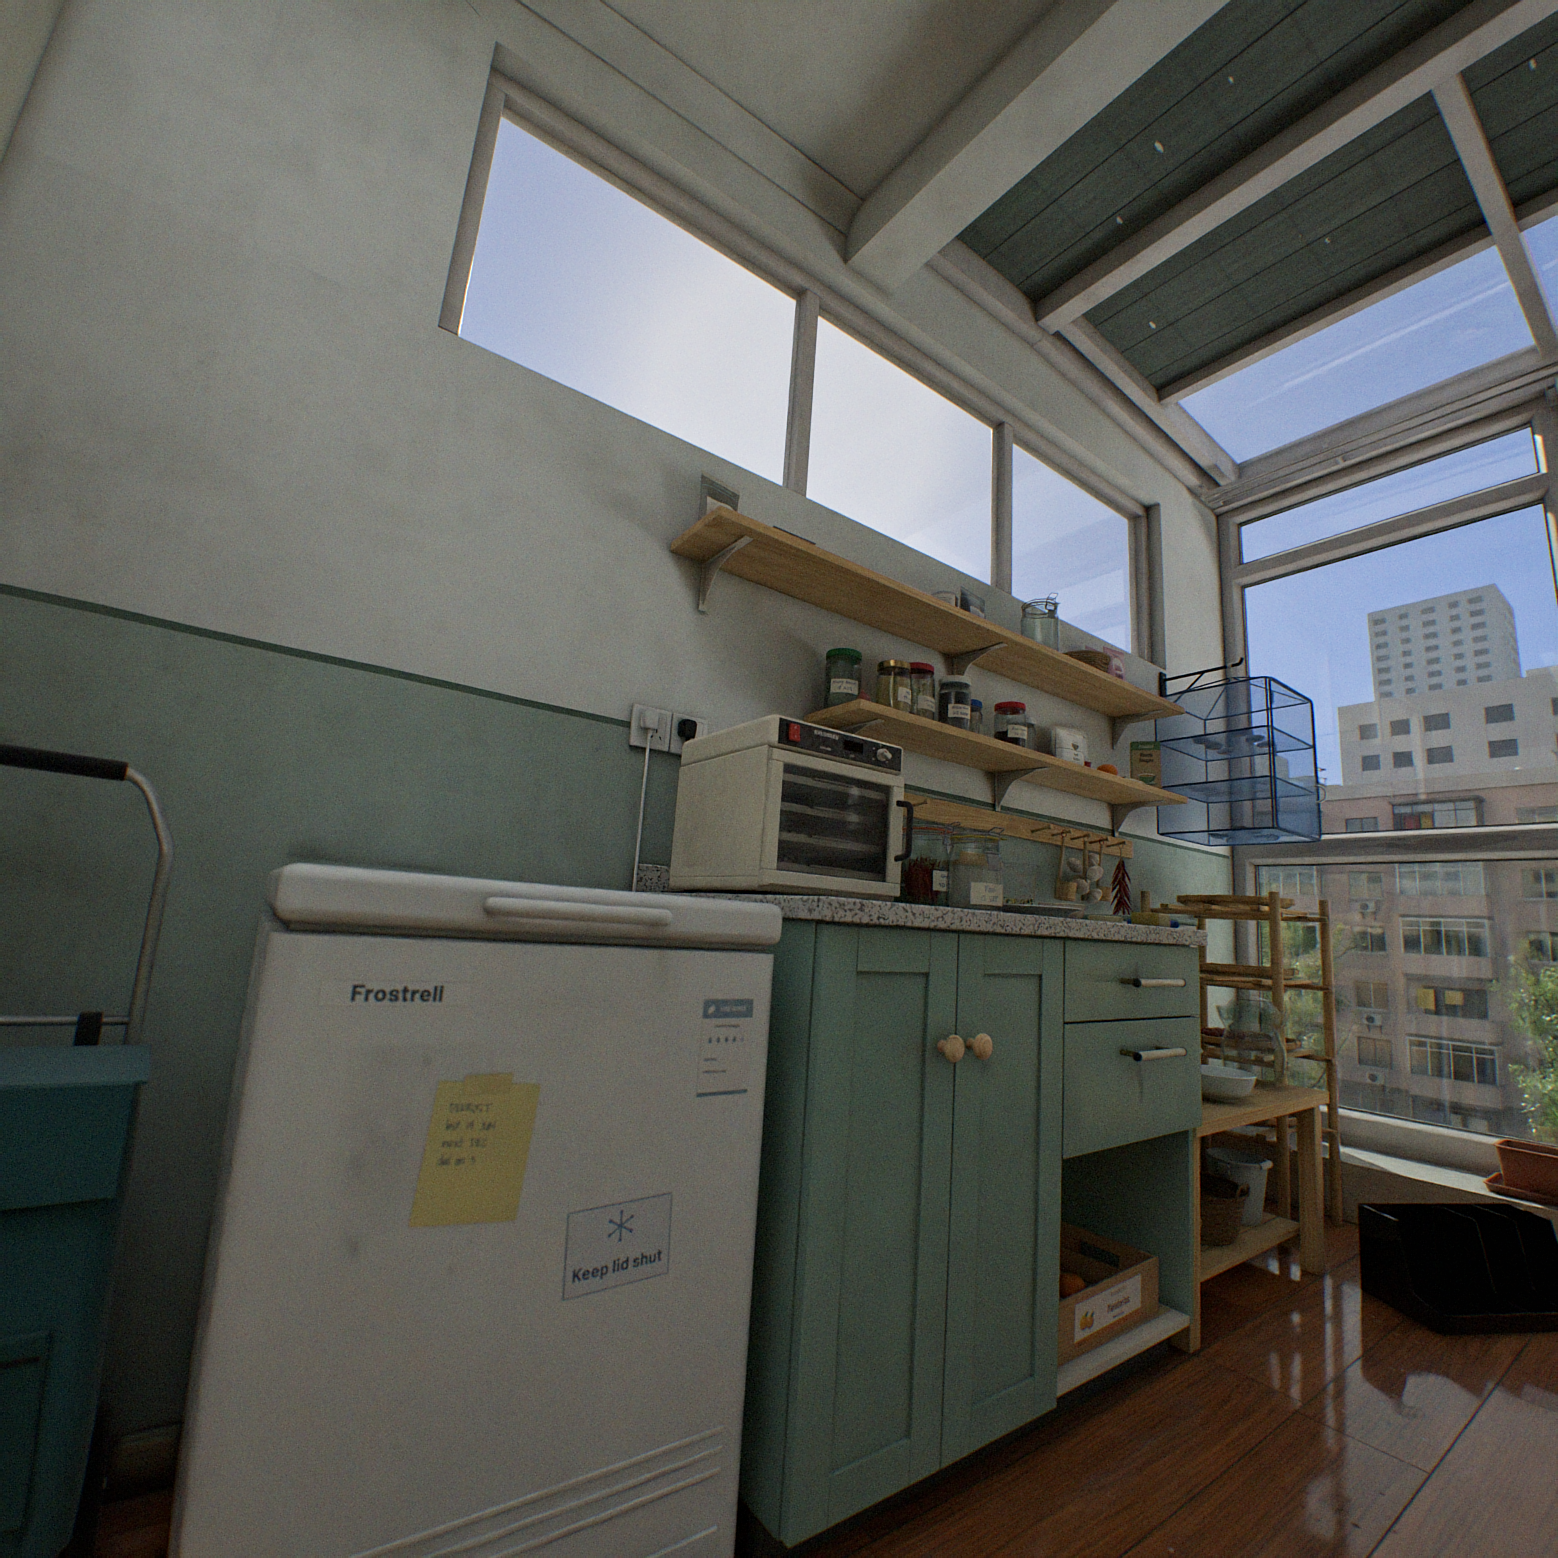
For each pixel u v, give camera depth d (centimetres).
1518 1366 145.9
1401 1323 163.3
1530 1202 196.0
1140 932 140.9
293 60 124.4
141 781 96.5
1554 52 159.4
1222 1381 138.9
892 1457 96.0
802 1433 88.5
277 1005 63.7
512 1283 71.9
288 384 119.8
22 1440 66.7
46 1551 67.6
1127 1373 139.2
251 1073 62.9
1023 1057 120.4
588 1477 73.8
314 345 122.6
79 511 102.5
